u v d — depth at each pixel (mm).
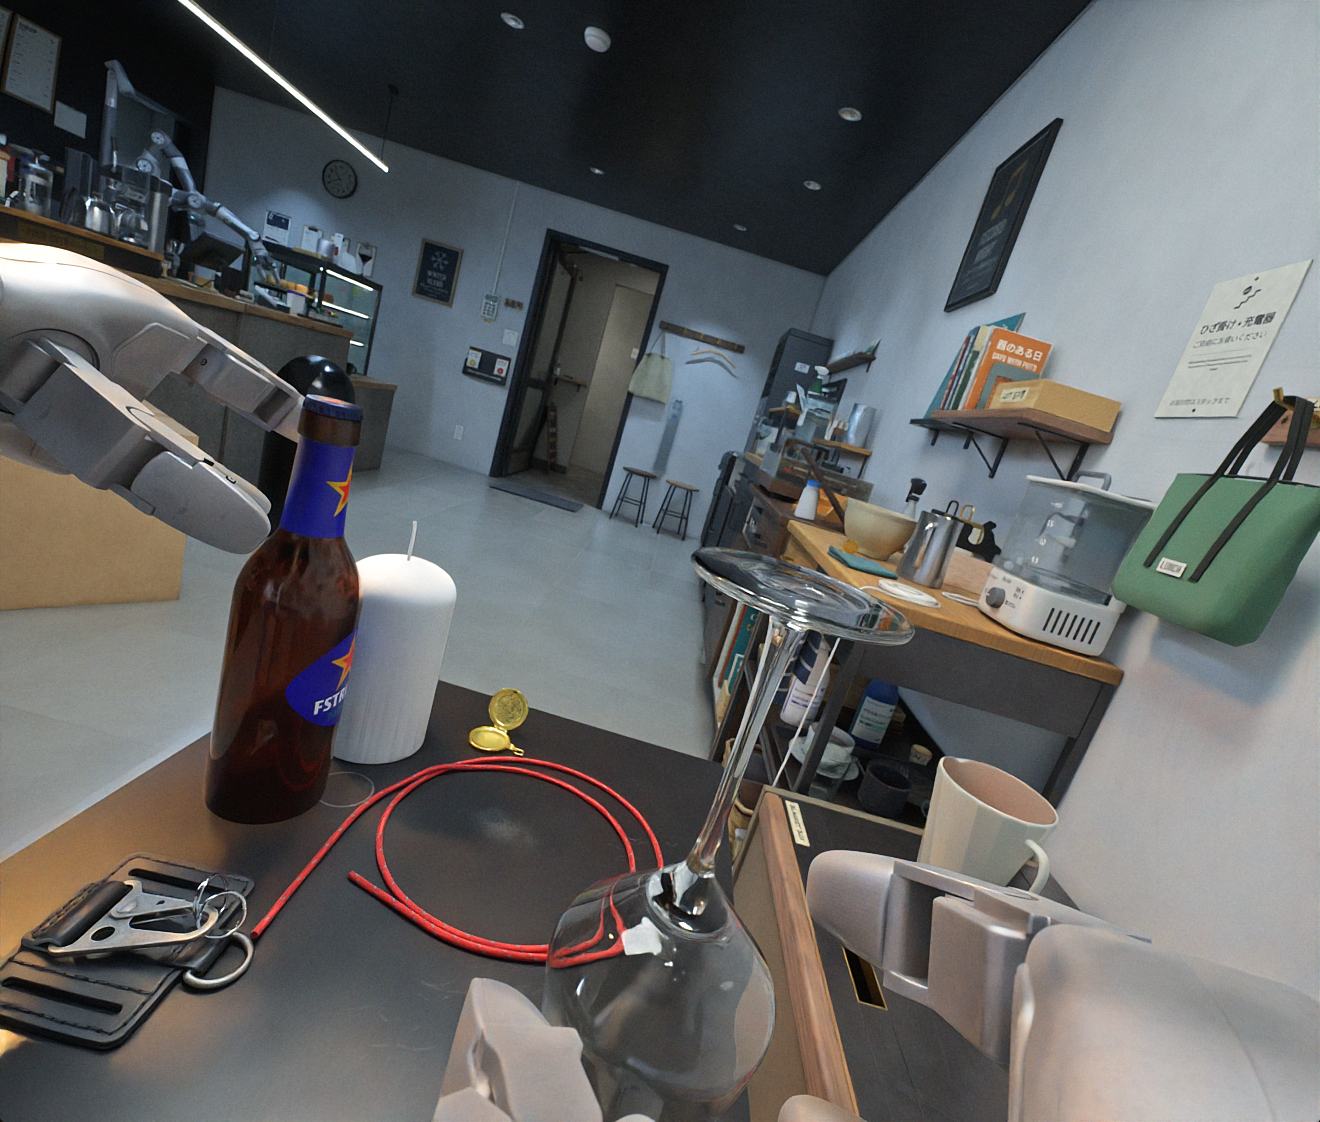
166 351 262
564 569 3460
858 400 2999
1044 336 1481
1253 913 690
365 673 385
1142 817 857
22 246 221
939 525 1170
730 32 2359
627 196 4592
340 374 2604
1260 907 685
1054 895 926
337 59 3725
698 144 3381
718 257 5089
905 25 2053
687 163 3675
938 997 118
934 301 2329
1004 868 721
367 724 394
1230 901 717
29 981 229
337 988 263
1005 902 113
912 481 1734
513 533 3886
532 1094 75
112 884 266
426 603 387
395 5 2909
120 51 4182
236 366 297
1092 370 1260
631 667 2444
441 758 431
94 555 1722
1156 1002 64
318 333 3377
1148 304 1153
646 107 3143
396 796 378
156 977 244
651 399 5352
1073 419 1133
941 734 1418
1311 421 767
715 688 2131
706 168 3664
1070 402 1127
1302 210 888
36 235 1910
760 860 922
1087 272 1381
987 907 118
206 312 2624
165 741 1339
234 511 226
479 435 5473
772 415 4091
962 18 1951
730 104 2871
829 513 1920
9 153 3518
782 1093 635
